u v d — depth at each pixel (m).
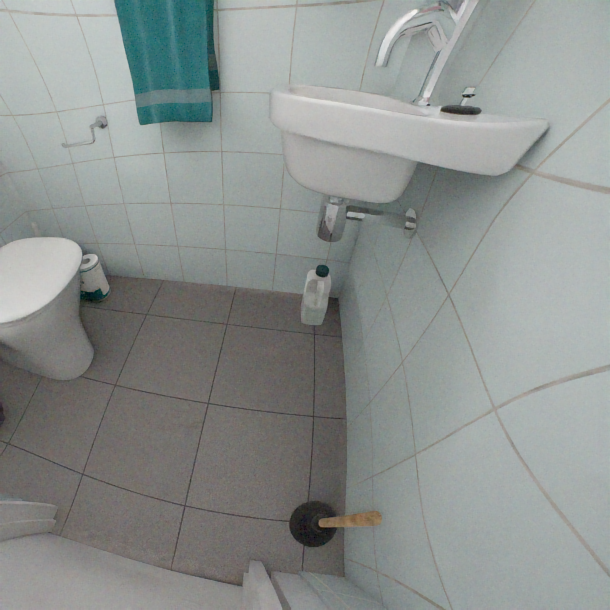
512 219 0.257
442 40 0.303
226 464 0.770
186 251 1.164
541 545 0.206
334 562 0.567
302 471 0.750
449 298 0.385
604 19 0.219
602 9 0.222
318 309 1.048
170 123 0.769
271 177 0.875
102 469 0.736
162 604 0.362
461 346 0.340
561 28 0.246
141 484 0.716
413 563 0.338
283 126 0.306
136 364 1.002
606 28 0.216
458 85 0.358
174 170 0.899
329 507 0.640
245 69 0.621
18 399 0.871
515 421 0.230
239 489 0.718
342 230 0.563
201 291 1.255
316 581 0.468
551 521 0.200
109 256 1.244
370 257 0.820
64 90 0.696
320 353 1.033
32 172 0.929
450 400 0.345
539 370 0.215
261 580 0.375
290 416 0.872
